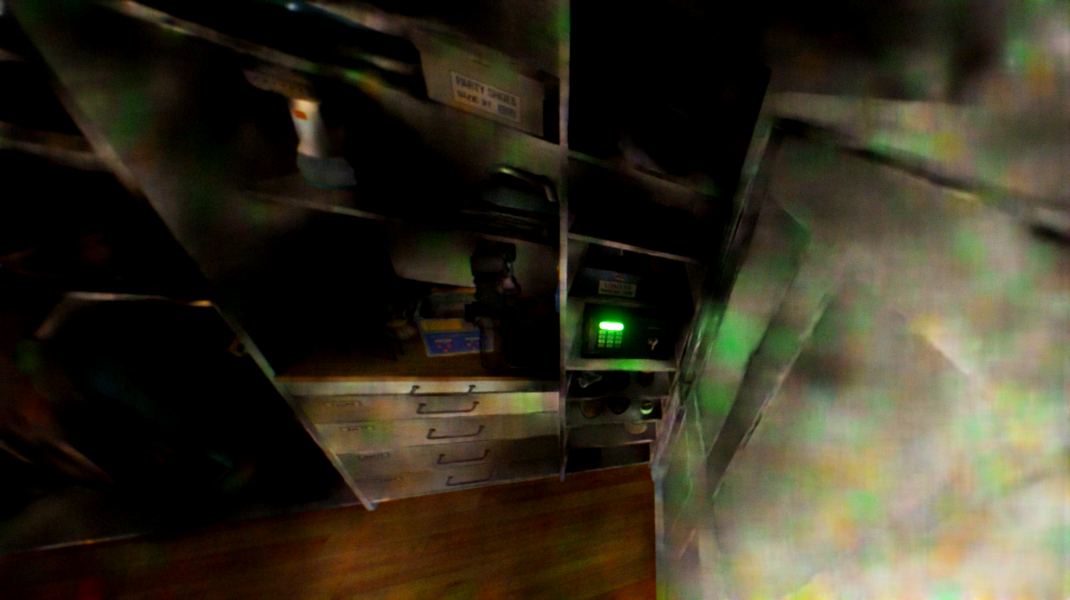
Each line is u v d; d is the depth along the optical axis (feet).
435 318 3.102
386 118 3.099
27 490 2.813
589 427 5.161
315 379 2.800
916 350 1.118
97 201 2.462
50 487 2.930
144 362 2.642
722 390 2.962
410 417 3.429
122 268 2.080
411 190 3.082
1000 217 0.908
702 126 4.123
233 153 2.223
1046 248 0.800
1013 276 0.860
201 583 3.220
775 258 2.250
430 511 4.321
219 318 2.940
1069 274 0.753
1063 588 0.699
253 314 2.470
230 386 3.183
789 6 2.533
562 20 1.992
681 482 3.980
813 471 1.571
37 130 1.777
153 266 2.215
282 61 1.724
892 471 1.150
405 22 2.018
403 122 3.156
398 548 3.936
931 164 1.109
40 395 2.527
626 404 4.977
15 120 1.707
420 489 4.181
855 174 1.528
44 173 2.519
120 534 3.124
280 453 4.023
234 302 2.338
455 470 4.188
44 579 2.925
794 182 2.101
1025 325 0.822
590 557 4.596
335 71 1.807
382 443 3.513
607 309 3.762
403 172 3.300
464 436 3.703
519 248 4.273
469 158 3.506
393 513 4.166
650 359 4.402
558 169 3.863
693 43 2.730
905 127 1.207
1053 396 0.753
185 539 3.390
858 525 1.267
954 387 0.980
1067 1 0.819
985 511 0.855
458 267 4.157
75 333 2.440
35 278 1.966
